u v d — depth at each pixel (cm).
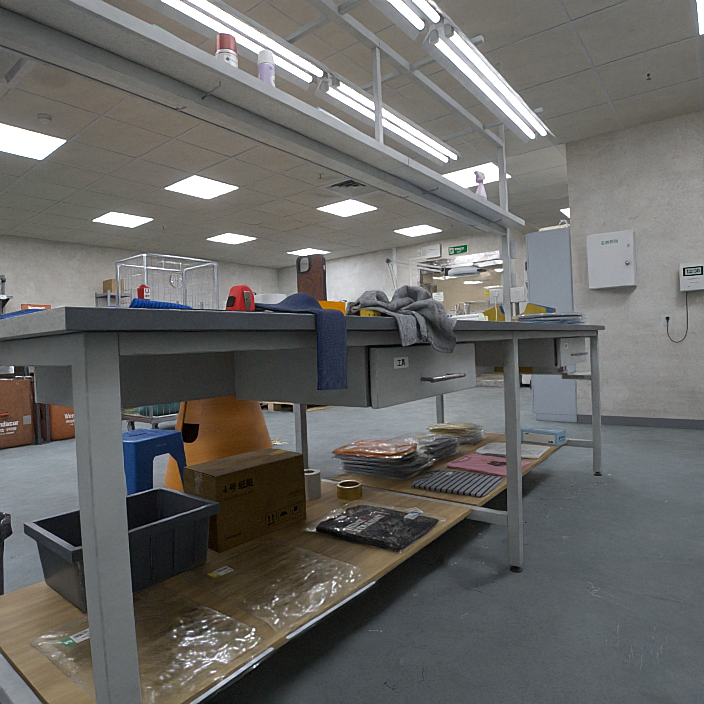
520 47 286.5
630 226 405.0
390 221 706.8
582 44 282.9
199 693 81.5
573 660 114.1
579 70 312.8
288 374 114.8
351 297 972.6
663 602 136.5
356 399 102.6
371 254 939.8
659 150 389.2
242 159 449.2
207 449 273.0
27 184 478.9
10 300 674.7
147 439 186.7
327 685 109.9
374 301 102.3
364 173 181.8
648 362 399.8
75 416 55.0
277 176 499.4
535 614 135.5
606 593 144.1
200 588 118.8
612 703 98.7
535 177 529.9
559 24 264.2
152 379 119.2
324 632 131.6
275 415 565.9
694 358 379.2
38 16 91.1
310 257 107.1
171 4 153.6
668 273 388.9
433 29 179.5
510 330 158.9
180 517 123.8
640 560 164.1
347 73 310.9
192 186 515.9
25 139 376.5
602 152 416.2
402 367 107.3
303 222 691.9
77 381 54.4
